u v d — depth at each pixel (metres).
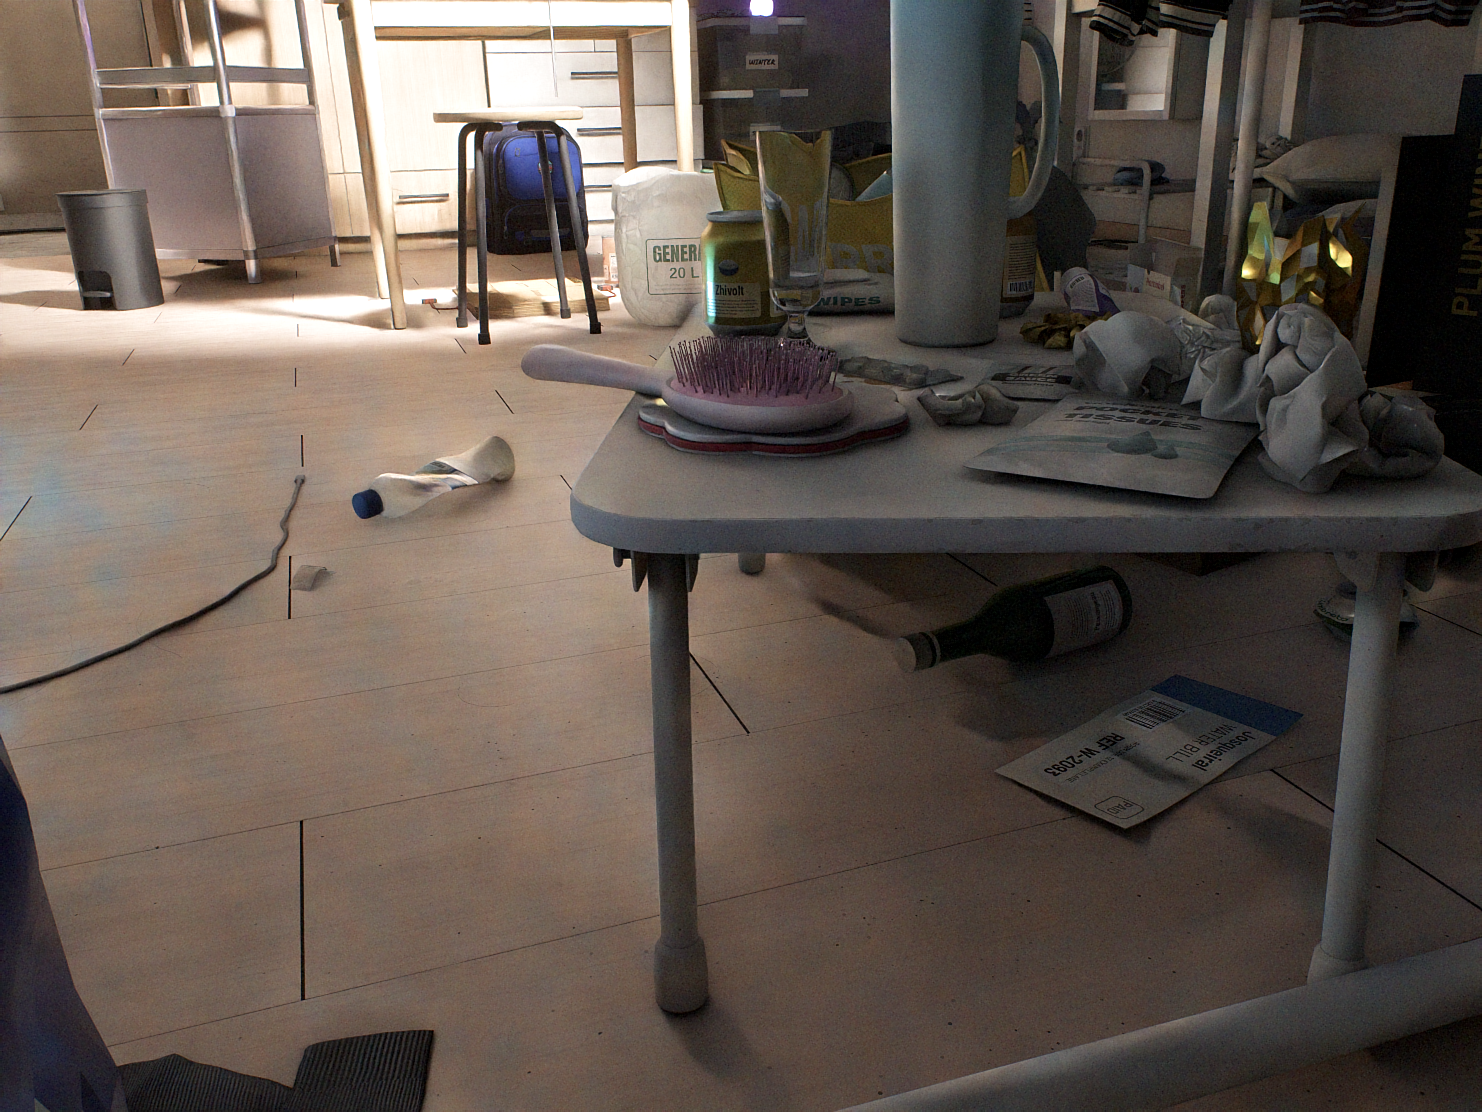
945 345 0.867
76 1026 0.185
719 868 0.736
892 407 0.657
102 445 1.750
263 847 0.769
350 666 1.021
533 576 1.210
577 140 4.385
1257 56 2.188
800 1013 0.616
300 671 1.014
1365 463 0.542
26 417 1.931
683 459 0.607
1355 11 2.269
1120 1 2.197
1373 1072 0.570
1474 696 0.922
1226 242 3.490
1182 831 0.761
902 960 0.653
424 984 0.644
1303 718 0.896
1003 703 0.930
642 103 4.460
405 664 1.022
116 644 1.076
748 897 0.708
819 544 0.518
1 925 0.162
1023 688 0.953
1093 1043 0.519
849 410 0.612
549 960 0.660
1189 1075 0.512
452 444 1.707
